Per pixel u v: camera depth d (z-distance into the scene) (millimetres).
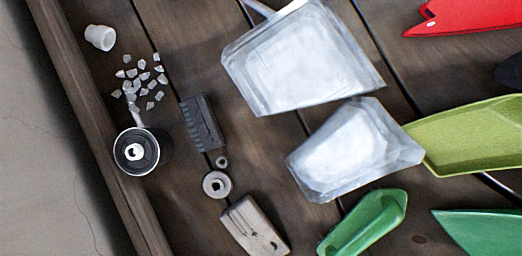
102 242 591
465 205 461
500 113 442
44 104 627
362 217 472
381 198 459
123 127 660
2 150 473
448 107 457
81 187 611
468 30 447
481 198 457
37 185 505
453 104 456
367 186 499
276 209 560
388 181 486
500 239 455
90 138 590
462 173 442
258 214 527
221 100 584
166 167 630
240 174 579
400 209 426
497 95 447
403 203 450
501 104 438
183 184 620
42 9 612
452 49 454
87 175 648
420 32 451
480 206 458
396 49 471
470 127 448
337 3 498
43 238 466
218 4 575
